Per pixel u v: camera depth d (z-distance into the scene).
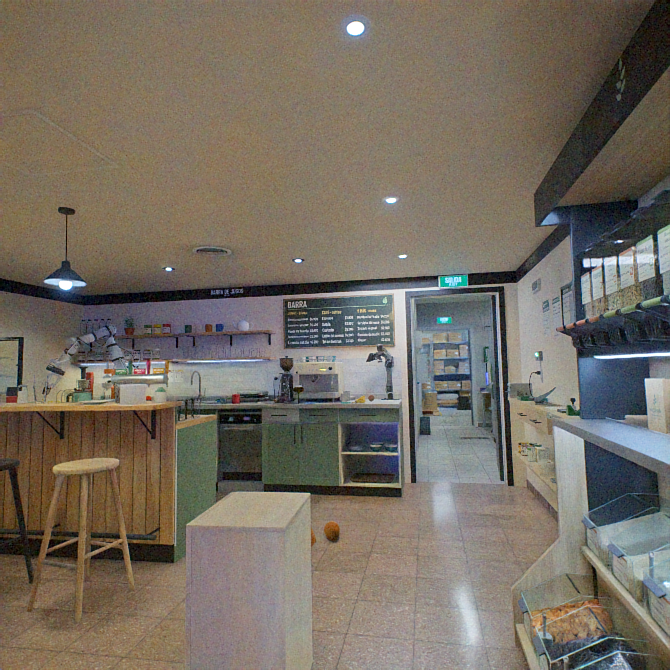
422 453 6.578
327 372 4.700
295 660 1.534
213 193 2.574
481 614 2.309
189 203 2.720
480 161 2.244
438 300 9.304
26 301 5.012
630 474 2.001
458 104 1.755
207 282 5.135
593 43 1.448
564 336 3.272
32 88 1.617
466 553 3.052
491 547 3.146
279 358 5.052
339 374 4.854
